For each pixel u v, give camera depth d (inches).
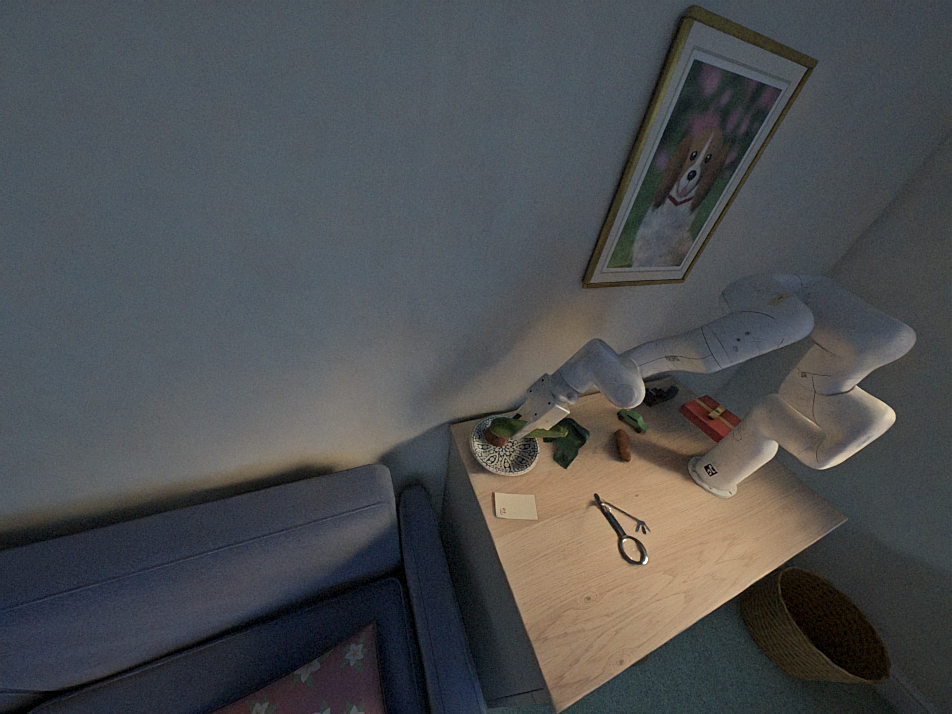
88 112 12.61
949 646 39.88
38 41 11.16
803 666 43.70
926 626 41.49
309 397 26.33
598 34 17.13
